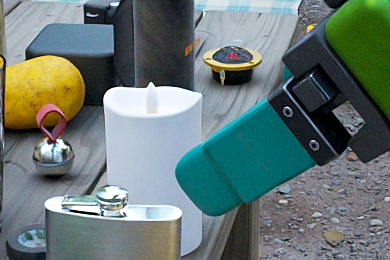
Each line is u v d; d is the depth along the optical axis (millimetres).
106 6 1316
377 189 2788
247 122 414
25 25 1471
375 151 394
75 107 1140
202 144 444
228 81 1261
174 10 1110
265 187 426
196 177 450
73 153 1045
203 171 446
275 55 1355
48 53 1195
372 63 375
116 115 868
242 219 1393
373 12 365
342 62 385
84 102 1210
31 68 1126
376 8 364
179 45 1126
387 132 386
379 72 375
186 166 450
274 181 422
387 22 364
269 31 1438
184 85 1147
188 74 1146
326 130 398
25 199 1009
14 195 1017
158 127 861
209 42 1400
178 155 876
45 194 1018
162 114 859
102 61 1189
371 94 382
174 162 877
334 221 2635
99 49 1196
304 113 395
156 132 863
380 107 383
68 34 1243
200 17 1510
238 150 425
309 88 389
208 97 1231
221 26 1458
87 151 1104
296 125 400
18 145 1118
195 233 918
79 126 1161
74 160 1085
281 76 1340
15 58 1353
